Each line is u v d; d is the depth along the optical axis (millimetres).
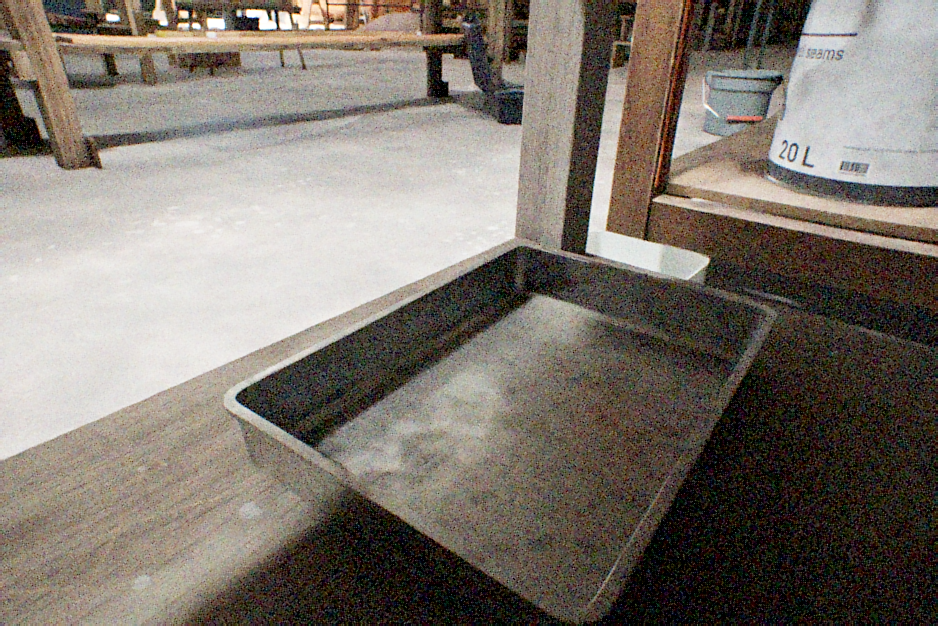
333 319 537
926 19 809
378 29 8275
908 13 816
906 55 827
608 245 966
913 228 820
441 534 256
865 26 847
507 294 578
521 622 248
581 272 550
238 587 289
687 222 951
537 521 327
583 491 348
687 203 961
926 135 850
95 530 319
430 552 270
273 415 373
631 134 952
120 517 326
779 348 509
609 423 407
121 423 398
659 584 296
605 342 507
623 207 1000
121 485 348
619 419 411
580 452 379
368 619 275
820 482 364
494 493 345
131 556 304
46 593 288
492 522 325
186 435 388
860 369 482
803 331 538
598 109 683
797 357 497
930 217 850
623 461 373
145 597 284
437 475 357
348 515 307
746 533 326
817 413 427
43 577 295
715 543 320
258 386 359
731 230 912
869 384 463
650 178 955
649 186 960
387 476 355
